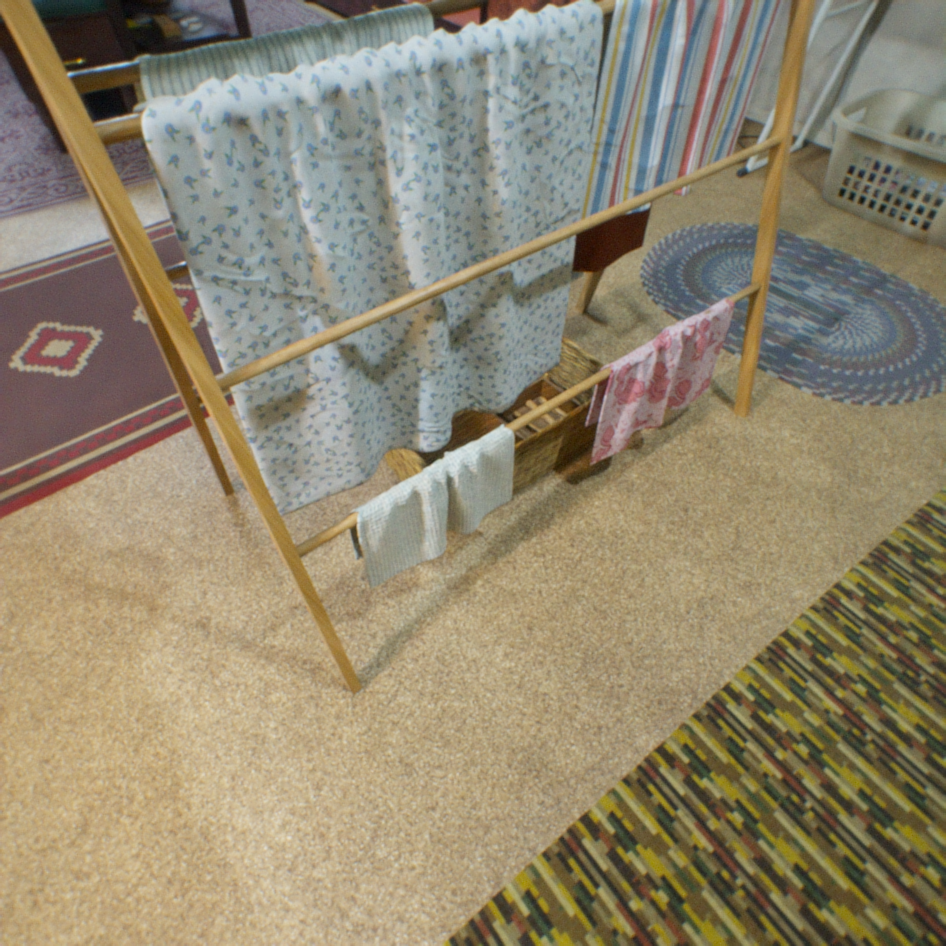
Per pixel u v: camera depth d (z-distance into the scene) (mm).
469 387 1057
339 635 1082
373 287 797
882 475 1319
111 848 878
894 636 1081
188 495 1275
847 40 2146
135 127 525
